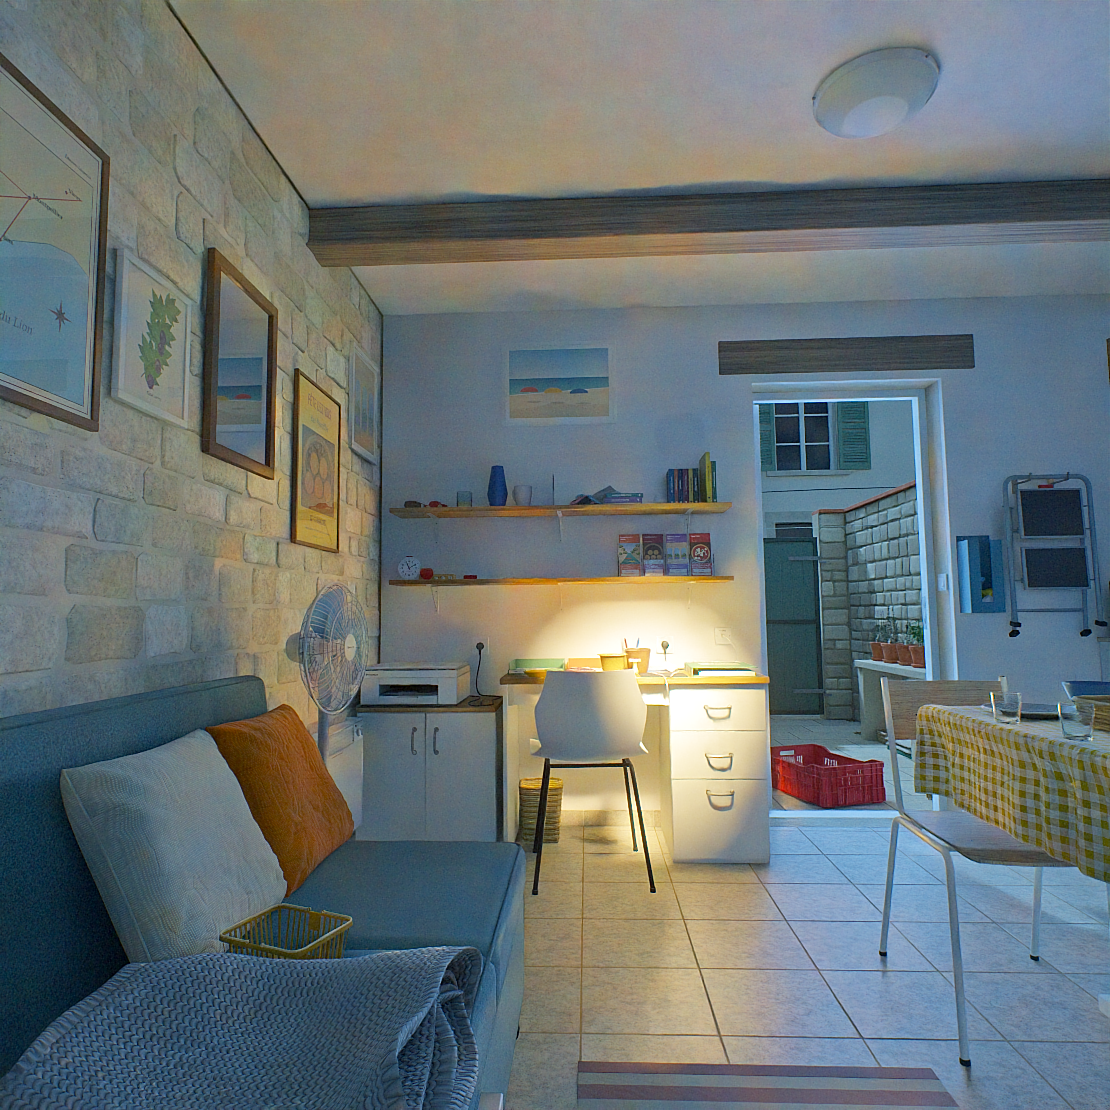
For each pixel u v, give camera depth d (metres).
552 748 2.762
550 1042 1.737
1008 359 3.588
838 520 6.981
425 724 3.130
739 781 2.970
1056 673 3.455
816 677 6.878
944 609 3.594
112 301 1.603
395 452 3.702
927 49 2.017
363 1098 0.700
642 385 3.668
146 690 1.718
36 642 1.369
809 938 2.275
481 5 1.857
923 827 1.929
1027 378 3.576
